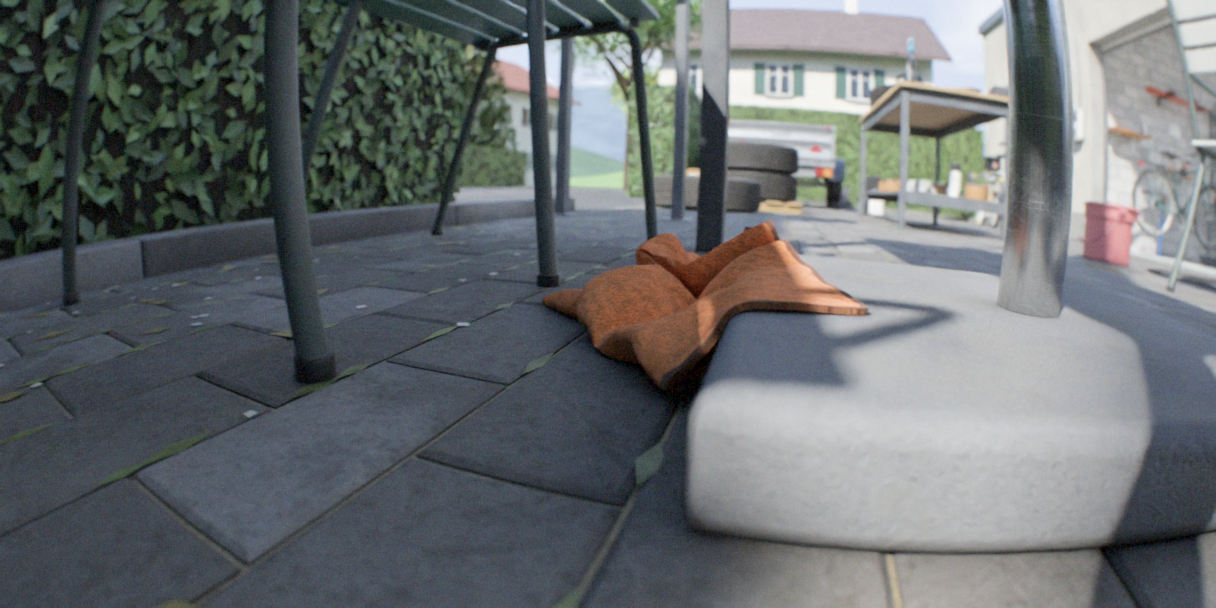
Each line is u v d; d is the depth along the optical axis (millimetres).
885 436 145
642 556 164
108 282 541
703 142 964
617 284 410
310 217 957
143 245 603
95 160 560
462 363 349
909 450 142
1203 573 85
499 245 1012
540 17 574
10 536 91
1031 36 249
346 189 1191
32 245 460
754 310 279
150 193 683
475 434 248
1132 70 3546
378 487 194
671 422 280
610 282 414
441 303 519
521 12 874
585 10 874
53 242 502
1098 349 203
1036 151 265
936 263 1040
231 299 496
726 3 897
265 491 176
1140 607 92
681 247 493
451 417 267
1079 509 123
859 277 408
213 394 258
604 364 358
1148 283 1007
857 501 149
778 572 152
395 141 1321
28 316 352
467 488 201
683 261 482
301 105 1005
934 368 185
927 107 2693
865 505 149
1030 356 196
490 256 859
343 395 281
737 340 224
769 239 430
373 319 448
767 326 246
